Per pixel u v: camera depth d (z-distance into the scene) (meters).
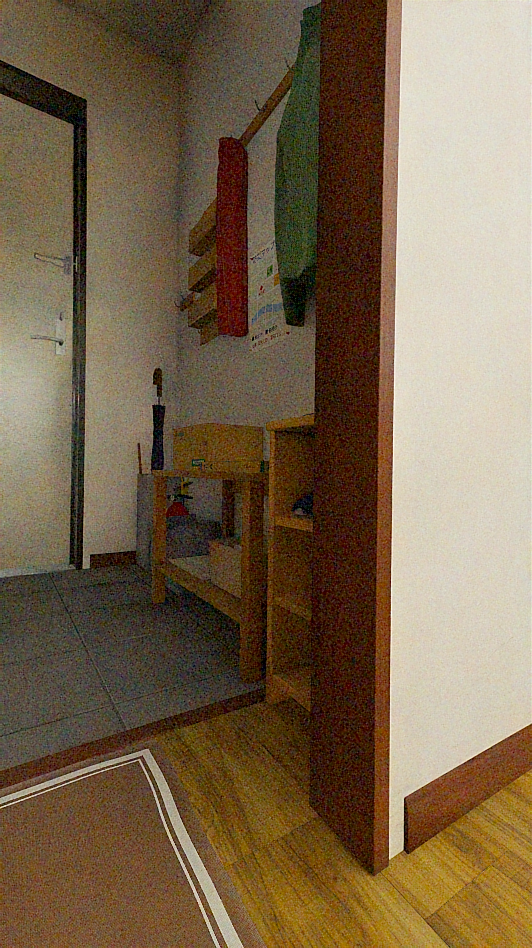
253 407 1.488
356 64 0.522
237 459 1.292
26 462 1.887
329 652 0.549
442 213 0.550
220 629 1.201
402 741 0.516
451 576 0.566
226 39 1.696
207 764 0.657
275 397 1.370
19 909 0.441
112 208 1.954
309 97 1.082
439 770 0.554
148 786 0.604
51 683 0.896
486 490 0.608
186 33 1.975
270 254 1.403
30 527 1.897
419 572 0.531
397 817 0.512
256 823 0.551
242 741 0.712
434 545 0.547
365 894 0.464
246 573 0.904
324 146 0.571
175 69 2.111
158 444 1.894
